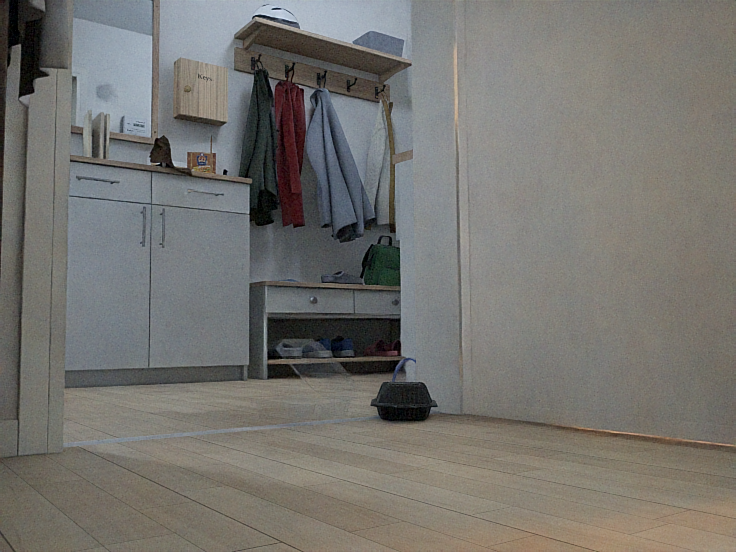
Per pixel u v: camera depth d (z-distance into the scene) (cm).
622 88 136.3
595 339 139.1
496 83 163.8
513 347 156.4
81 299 285.5
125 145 336.1
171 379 309.6
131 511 78.2
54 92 123.6
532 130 154.3
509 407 156.5
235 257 325.6
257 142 358.3
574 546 63.6
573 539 65.8
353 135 413.0
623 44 136.5
